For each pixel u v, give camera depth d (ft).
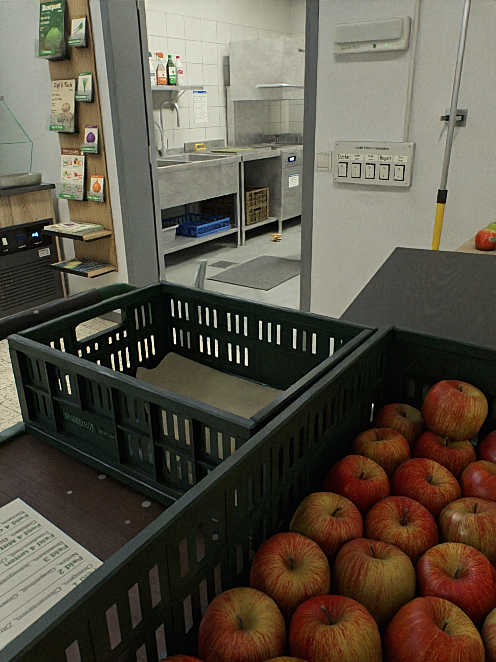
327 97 7.564
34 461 2.423
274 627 1.384
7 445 2.541
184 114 17.830
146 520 2.066
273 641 1.360
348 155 7.537
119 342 2.921
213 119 19.051
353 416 2.183
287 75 17.767
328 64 7.409
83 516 2.092
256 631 1.367
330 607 1.432
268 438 1.587
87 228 10.711
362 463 1.965
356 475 1.946
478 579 1.471
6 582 1.804
